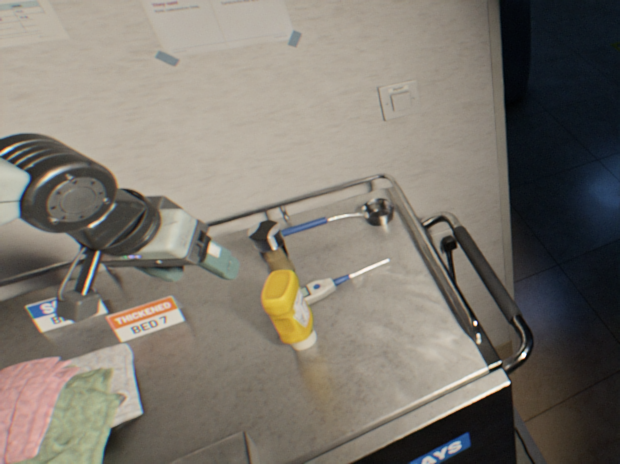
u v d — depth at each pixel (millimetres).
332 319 991
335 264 1089
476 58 1323
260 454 806
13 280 952
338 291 1040
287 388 886
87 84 947
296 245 1121
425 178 1447
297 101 1154
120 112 996
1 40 856
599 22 4659
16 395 772
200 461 741
